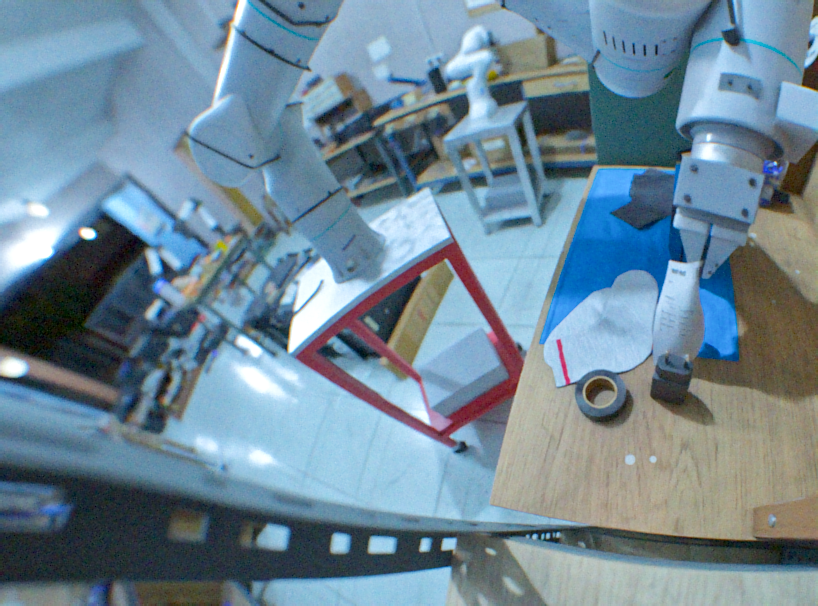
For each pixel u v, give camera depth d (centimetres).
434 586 98.6
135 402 135.4
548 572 20.7
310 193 33.3
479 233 182.9
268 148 21.1
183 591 49.2
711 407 33.9
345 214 42.3
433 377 99.9
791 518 20.6
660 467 31.6
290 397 143.3
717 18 11.8
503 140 173.7
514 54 115.2
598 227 48.1
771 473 30.3
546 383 36.6
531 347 39.0
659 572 20.2
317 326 46.0
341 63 119.9
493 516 109.8
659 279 41.9
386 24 102.4
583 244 46.4
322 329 46.9
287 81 15.4
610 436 33.4
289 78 15.2
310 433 130.8
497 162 190.7
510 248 172.0
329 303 48.4
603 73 24.0
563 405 35.3
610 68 21.8
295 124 24.4
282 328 131.6
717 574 19.7
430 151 219.1
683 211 23.1
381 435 127.1
